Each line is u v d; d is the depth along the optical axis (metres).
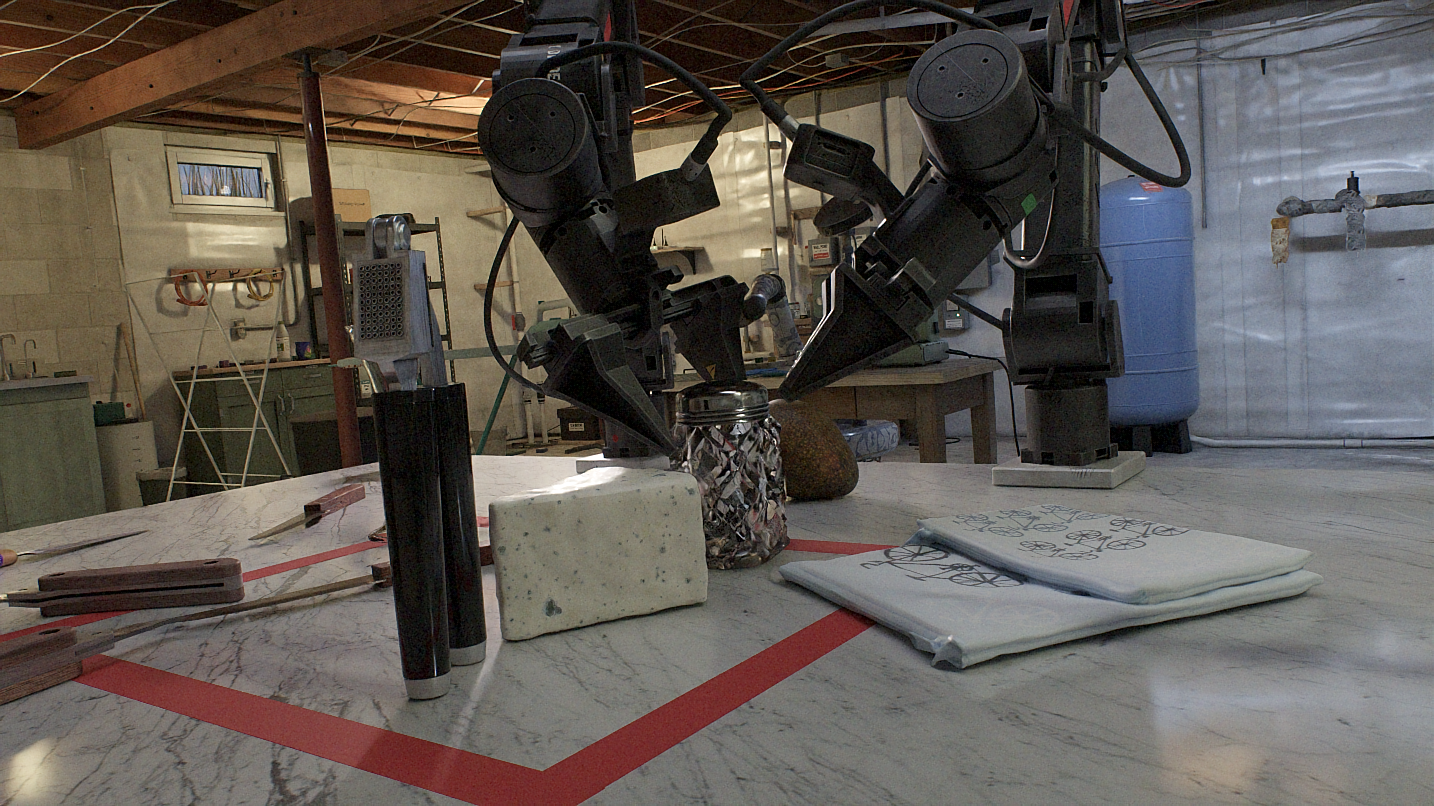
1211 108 6.015
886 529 0.701
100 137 6.543
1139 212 5.537
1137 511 0.694
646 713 0.407
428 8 4.166
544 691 0.441
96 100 5.606
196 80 5.057
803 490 0.818
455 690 0.452
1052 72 0.637
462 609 0.479
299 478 1.229
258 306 7.368
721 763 0.357
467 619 0.480
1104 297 0.802
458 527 0.475
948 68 0.575
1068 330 0.776
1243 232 6.001
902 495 0.818
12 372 6.061
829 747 0.363
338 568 0.717
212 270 7.075
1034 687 0.402
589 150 0.611
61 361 6.347
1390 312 5.651
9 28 4.955
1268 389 6.030
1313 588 0.498
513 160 0.595
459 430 0.473
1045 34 0.628
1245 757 0.330
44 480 5.759
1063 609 0.456
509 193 0.627
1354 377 5.780
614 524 0.527
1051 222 0.683
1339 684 0.381
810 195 7.545
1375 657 0.405
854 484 0.822
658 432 0.619
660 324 0.652
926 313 0.594
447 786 0.355
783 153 7.632
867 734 0.371
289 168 7.574
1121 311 5.631
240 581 0.646
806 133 0.615
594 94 0.671
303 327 7.651
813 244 7.476
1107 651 0.435
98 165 6.530
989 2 0.702
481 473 1.145
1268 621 0.456
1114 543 0.553
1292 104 5.780
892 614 0.478
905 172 7.111
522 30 5.425
